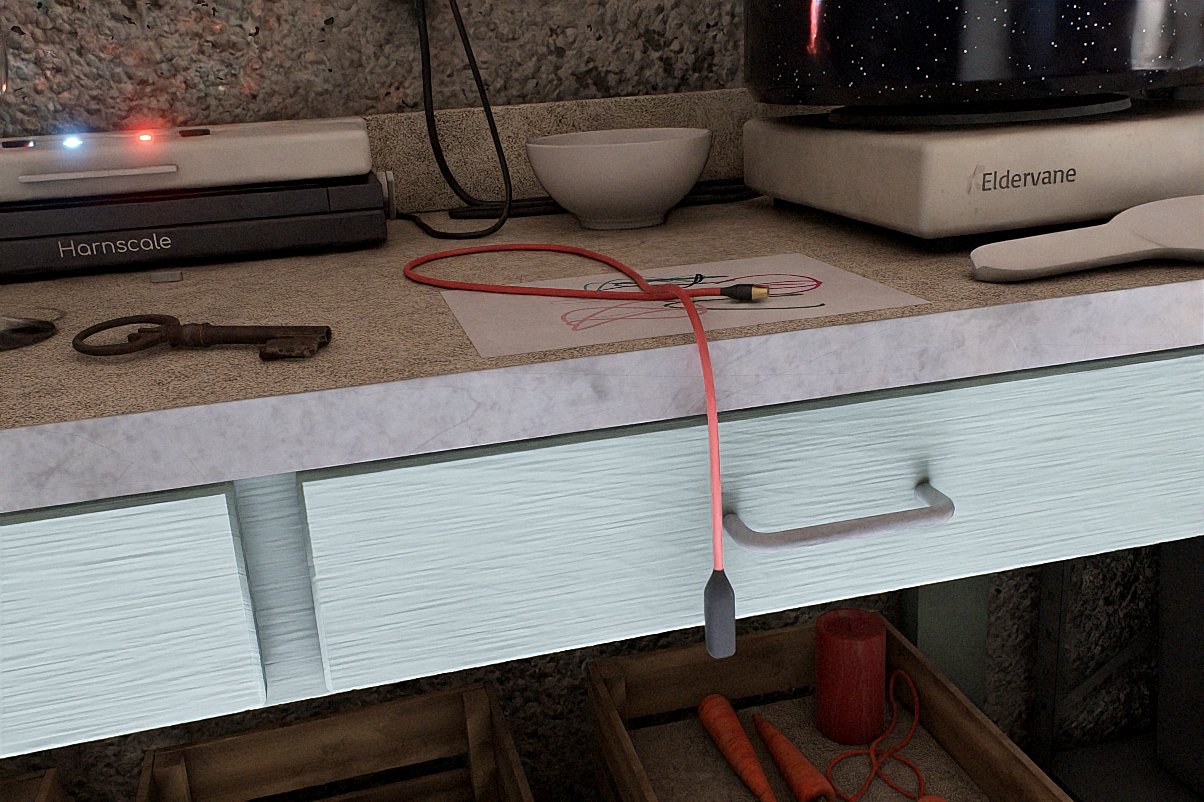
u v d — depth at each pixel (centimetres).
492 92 106.5
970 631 130.0
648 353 53.0
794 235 80.7
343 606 53.7
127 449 48.2
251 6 99.2
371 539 53.1
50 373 55.2
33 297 74.5
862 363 56.1
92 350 56.1
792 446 57.5
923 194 68.0
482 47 105.2
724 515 57.6
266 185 89.9
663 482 56.2
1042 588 136.8
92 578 50.3
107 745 114.9
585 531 55.8
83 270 83.7
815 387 55.8
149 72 98.7
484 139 103.4
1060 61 68.4
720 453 56.5
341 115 104.0
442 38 104.0
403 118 101.1
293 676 56.3
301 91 102.3
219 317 65.4
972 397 59.4
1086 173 70.0
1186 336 60.6
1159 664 136.7
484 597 55.4
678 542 57.4
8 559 49.2
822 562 59.9
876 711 110.7
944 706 109.2
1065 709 143.3
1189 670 131.5
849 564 60.4
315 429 50.0
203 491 50.6
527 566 55.6
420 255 81.9
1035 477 61.8
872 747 109.6
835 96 74.9
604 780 114.1
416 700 111.4
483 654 56.3
